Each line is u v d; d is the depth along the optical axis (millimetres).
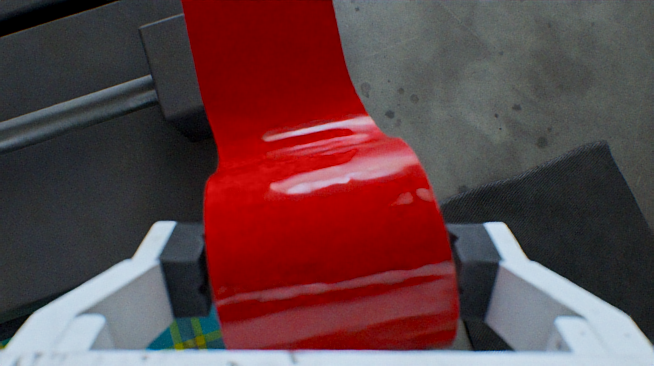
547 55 1330
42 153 283
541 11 1354
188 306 101
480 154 1279
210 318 337
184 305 101
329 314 89
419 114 1301
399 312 91
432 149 1283
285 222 92
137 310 92
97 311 83
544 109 1302
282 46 146
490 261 94
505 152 1280
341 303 89
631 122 1294
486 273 96
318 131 137
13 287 269
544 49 1333
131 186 279
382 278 89
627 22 1347
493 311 99
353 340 92
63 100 289
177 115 236
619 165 1272
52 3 303
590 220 1241
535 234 1234
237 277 88
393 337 94
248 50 145
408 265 90
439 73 1322
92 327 76
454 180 1267
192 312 102
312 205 93
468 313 102
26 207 277
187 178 280
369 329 92
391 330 93
